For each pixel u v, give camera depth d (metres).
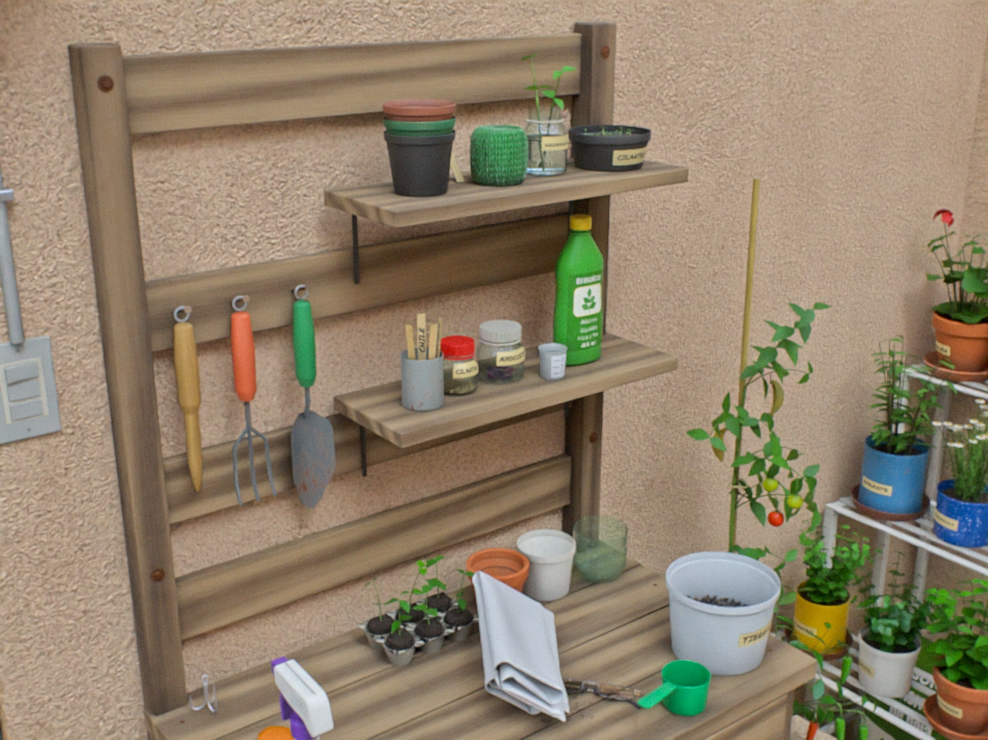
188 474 1.485
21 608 1.421
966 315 2.359
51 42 1.270
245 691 1.574
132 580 1.482
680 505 2.148
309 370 1.508
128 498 1.426
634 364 1.707
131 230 1.329
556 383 1.631
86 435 1.413
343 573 1.680
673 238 1.948
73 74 1.277
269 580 1.604
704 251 2.004
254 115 1.410
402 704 1.547
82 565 1.455
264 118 1.419
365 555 1.696
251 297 1.472
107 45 1.260
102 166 1.290
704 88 1.899
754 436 2.230
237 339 1.440
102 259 1.324
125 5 1.307
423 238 1.610
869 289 2.333
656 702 1.476
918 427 2.314
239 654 1.636
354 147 1.533
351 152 1.532
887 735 2.535
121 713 1.545
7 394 1.335
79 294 1.362
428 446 1.713
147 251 1.399
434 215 1.400
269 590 1.609
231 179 1.440
